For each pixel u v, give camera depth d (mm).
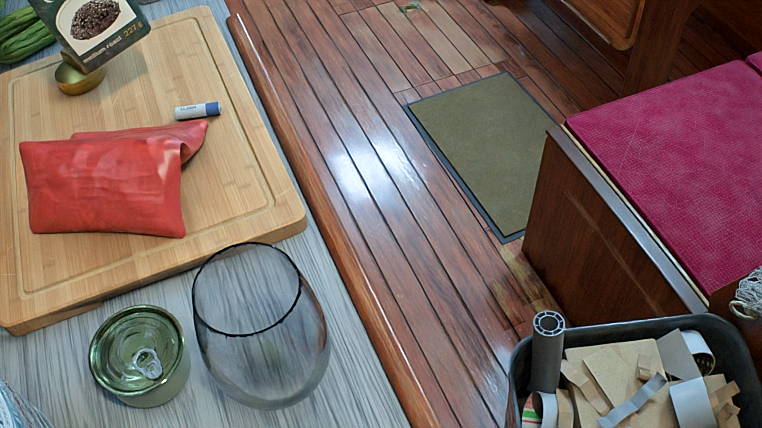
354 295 550
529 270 1615
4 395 396
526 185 1780
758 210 1129
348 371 510
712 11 2212
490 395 1409
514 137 1902
